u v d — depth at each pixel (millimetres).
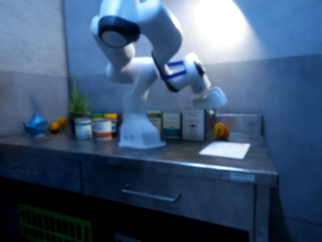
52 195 1533
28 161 959
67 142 981
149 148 806
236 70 1125
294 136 1047
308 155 1031
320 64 971
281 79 1042
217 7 1130
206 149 765
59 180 885
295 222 1088
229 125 1144
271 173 526
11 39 1246
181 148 806
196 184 629
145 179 704
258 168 560
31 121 1129
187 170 619
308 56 986
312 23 967
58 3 1552
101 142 960
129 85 1415
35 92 1394
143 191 713
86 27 1513
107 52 706
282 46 1026
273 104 1069
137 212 1135
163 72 784
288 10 999
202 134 927
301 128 1030
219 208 608
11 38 1246
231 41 1120
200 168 602
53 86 1524
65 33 1604
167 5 1244
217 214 612
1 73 1198
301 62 1000
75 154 806
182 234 1166
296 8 985
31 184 1380
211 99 919
